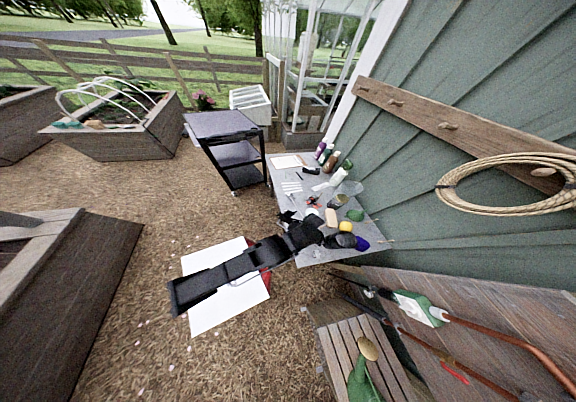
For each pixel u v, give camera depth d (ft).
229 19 111.087
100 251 3.525
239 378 2.931
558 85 0.950
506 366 1.147
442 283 1.480
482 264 1.464
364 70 2.285
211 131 3.401
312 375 3.037
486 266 1.439
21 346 2.247
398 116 1.880
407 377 2.378
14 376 2.144
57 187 5.658
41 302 2.513
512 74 1.101
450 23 1.356
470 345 1.351
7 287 2.252
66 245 2.960
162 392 2.745
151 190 5.946
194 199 5.823
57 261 2.794
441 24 1.380
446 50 1.416
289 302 3.834
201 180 6.565
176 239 4.694
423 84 1.645
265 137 8.856
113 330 3.230
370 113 2.418
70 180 5.941
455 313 1.419
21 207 4.983
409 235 2.168
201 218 5.278
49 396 2.404
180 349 3.125
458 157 1.482
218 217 5.365
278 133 8.618
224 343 3.238
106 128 5.584
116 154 6.538
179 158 7.490
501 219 1.289
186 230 4.926
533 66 1.017
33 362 2.323
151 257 4.280
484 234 1.409
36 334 2.402
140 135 5.862
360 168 2.907
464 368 1.339
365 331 2.644
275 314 3.647
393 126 2.080
